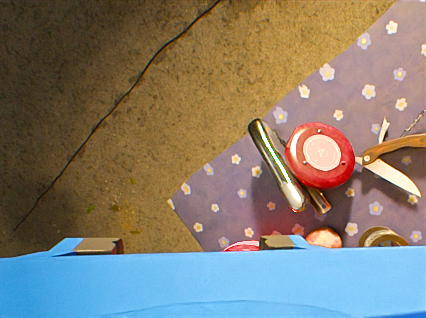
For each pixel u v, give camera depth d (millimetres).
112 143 1441
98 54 1353
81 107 1426
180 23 1262
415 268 77
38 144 1511
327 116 506
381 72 477
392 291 63
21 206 1616
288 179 459
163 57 1307
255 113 1294
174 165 1412
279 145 489
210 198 575
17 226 1654
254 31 1220
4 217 1652
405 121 487
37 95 1451
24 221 1635
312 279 65
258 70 1252
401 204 517
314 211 546
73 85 1408
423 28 454
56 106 1447
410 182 497
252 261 72
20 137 1520
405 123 488
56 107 1448
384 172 500
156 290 55
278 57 1227
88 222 1566
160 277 60
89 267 61
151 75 1334
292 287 61
